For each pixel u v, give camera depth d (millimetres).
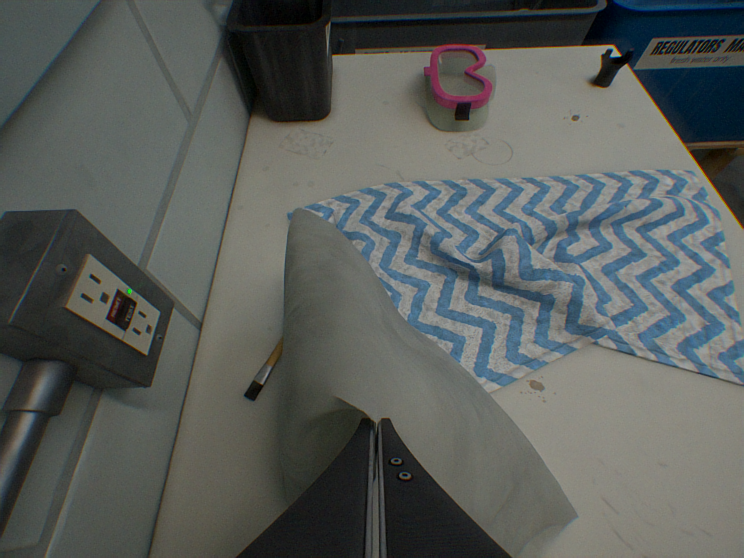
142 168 326
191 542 315
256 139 590
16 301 171
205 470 344
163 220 359
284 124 608
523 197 506
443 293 430
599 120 593
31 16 203
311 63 521
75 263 199
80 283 199
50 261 183
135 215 315
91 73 269
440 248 438
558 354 389
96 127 272
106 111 283
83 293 202
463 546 67
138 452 308
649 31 1126
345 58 708
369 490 88
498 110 613
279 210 510
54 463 228
